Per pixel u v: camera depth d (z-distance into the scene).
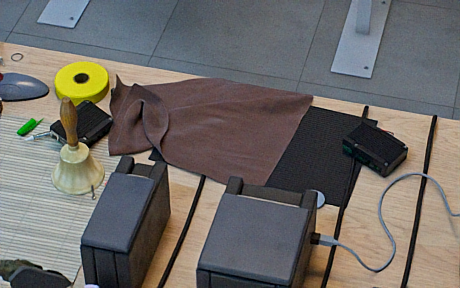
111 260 1.497
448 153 1.775
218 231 1.496
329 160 1.759
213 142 1.779
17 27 3.452
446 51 3.376
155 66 3.324
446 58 3.353
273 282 1.445
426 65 3.330
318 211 1.687
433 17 3.491
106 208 1.524
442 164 1.758
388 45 3.395
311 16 3.494
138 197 1.539
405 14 3.502
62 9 3.506
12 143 1.783
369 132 1.765
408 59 3.349
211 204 1.697
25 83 1.853
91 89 1.847
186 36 3.423
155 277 1.598
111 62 1.929
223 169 1.742
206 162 1.748
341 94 3.239
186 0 3.550
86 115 1.781
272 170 1.741
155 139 1.767
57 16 3.481
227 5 3.532
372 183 1.728
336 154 1.768
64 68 1.884
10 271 1.487
